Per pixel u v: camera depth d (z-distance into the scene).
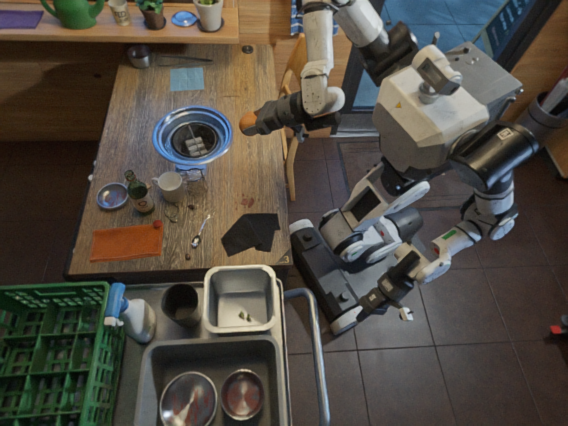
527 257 2.120
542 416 1.699
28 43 1.792
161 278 1.295
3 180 2.200
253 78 1.725
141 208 1.271
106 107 2.166
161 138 1.524
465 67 0.964
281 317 1.014
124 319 0.842
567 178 2.441
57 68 1.920
